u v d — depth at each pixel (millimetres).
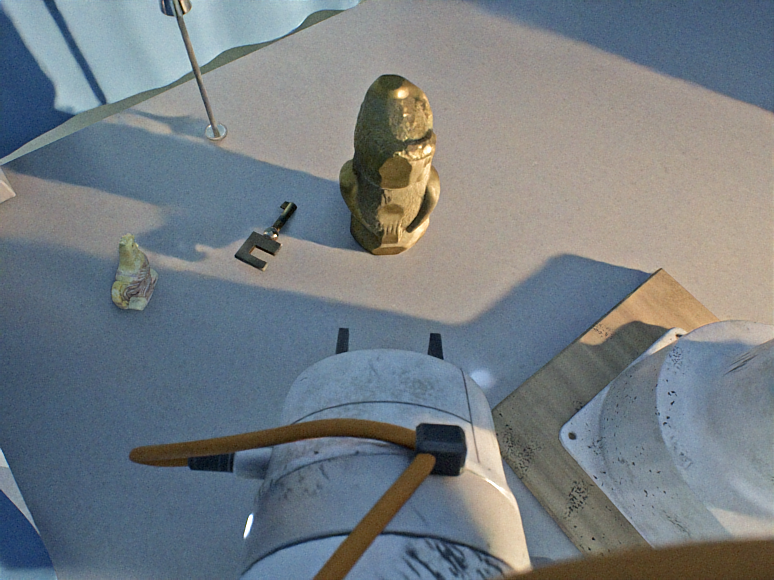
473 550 112
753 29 550
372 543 106
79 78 422
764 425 225
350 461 124
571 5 551
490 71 499
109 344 356
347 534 110
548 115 477
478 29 525
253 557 119
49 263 381
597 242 417
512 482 331
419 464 115
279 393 348
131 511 311
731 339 289
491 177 441
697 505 252
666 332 366
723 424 249
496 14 537
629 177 449
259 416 340
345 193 344
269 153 439
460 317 380
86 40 399
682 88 503
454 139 457
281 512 121
